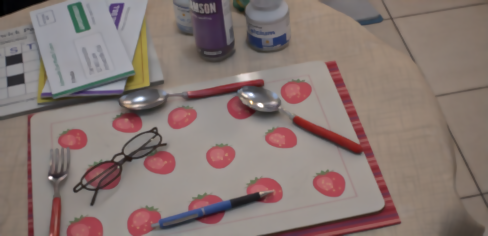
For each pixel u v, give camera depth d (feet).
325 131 3.745
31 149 3.869
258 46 4.252
